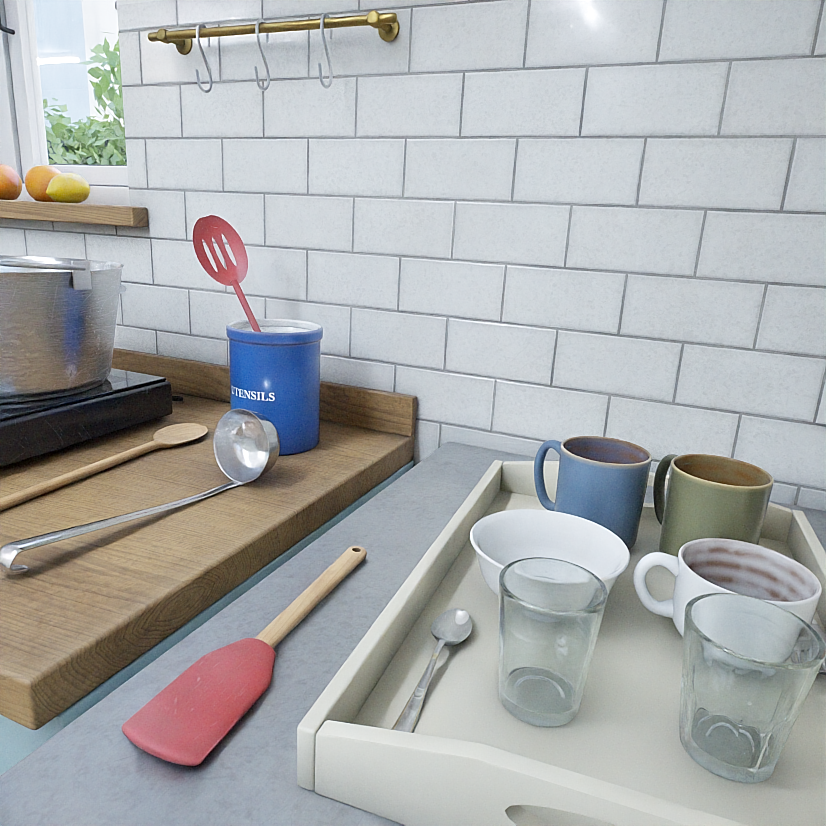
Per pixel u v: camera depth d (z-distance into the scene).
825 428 0.748
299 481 0.766
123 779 0.350
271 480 0.765
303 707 0.409
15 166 1.481
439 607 0.513
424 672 0.424
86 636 0.466
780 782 0.363
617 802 0.287
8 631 0.467
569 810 0.296
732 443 0.792
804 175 0.700
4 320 0.740
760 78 0.696
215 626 0.486
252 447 0.780
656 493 0.647
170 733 0.368
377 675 0.423
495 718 0.399
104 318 0.847
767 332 0.749
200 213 1.030
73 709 0.454
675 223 0.761
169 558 0.578
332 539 0.630
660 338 0.797
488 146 0.827
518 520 0.565
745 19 0.689
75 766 0.357
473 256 0.868
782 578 0.484
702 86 0.719
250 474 0.765
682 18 0.712
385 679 0.428
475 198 0.849
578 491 0.594
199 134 0.997
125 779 0.350
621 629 0.498
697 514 0.556
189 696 0.395
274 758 0.369
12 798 0.335
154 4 0.976
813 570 0.562
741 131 0.714
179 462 0.805
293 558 0.590
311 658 0.456
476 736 0.384
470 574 0.565
